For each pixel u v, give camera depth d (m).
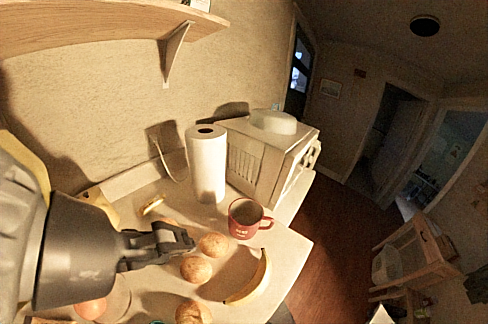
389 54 0.647
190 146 0.283
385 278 0.399
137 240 0.063
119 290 0.101
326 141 1.995
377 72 0.941
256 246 0.292
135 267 0.056
